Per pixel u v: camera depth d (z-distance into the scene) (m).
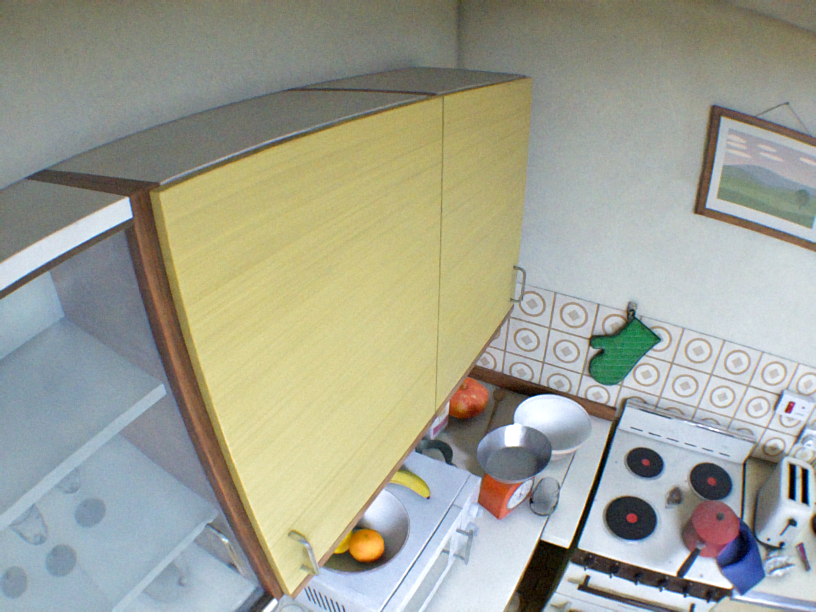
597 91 1.257
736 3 0.873
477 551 1.318
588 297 1.593
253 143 0.448
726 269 1.299
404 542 0.976
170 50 0.592
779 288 1.223
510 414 1.806
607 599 1.374
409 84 0.831
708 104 1.106
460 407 1.736
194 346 0.419
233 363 0.469
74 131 0.503
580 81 1.267
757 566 1.095
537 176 1.483
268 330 0.506
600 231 1.465
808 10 0.614
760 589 1.054
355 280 0.633
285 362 0.545
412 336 0.838
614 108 1.258
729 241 1.257
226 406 0.473
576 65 1.248
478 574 1.251
